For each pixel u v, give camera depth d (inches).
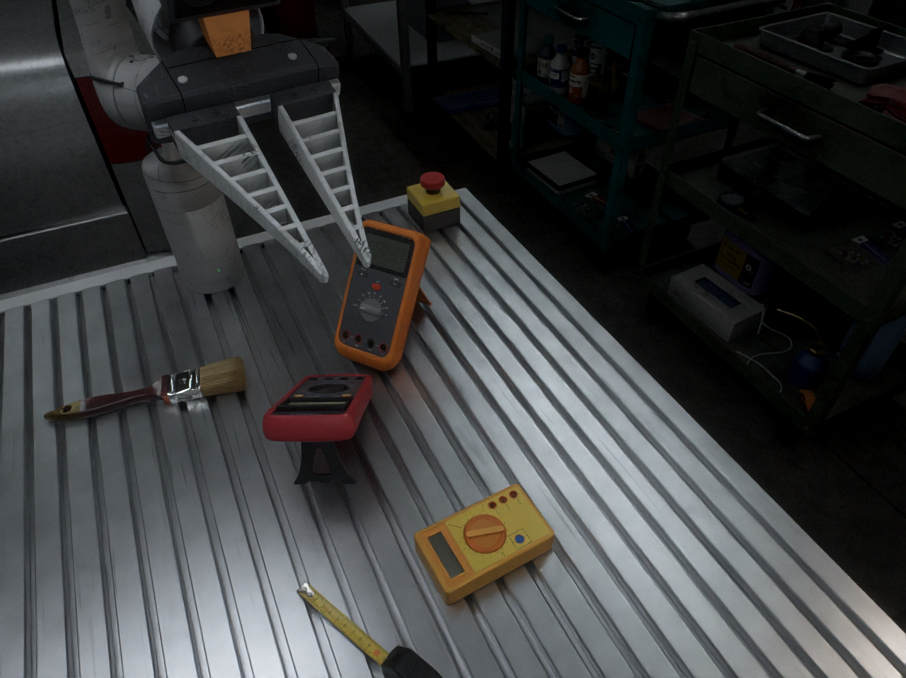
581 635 23.53
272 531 26.76
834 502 61.40
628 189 92.85
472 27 102.22
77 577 25.40
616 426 30.55
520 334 35.28
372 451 29.67
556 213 98.64
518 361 33.82
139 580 25.28
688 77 60.83
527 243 92.98
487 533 25.14
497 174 102.01
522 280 38.74
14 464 29.39
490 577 24.66
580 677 22.49
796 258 56.00
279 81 15.95
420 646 23.32
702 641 23.78
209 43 15.39
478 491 28.04
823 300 75.03
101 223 48.47
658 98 84.22
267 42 16.23
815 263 58.01
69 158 45.12
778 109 53.00
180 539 27.07
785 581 24.93
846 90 52.50
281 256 40.83
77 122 44.09
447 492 28.57
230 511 27.47
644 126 78.36
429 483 28.37
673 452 29.42
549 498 27.74
